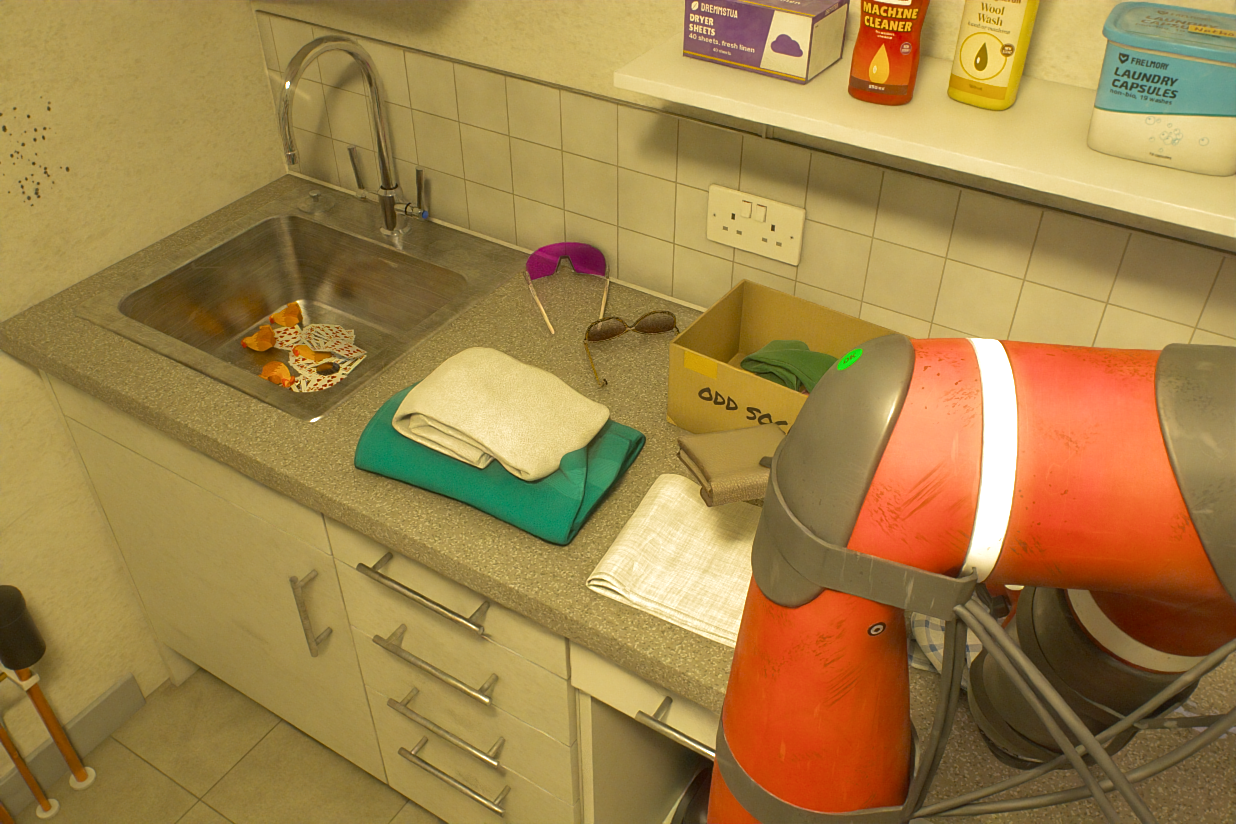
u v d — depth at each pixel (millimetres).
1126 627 513
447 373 1338
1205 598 429
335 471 1353
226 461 1418
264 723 2128
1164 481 399
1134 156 1028
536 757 1486
